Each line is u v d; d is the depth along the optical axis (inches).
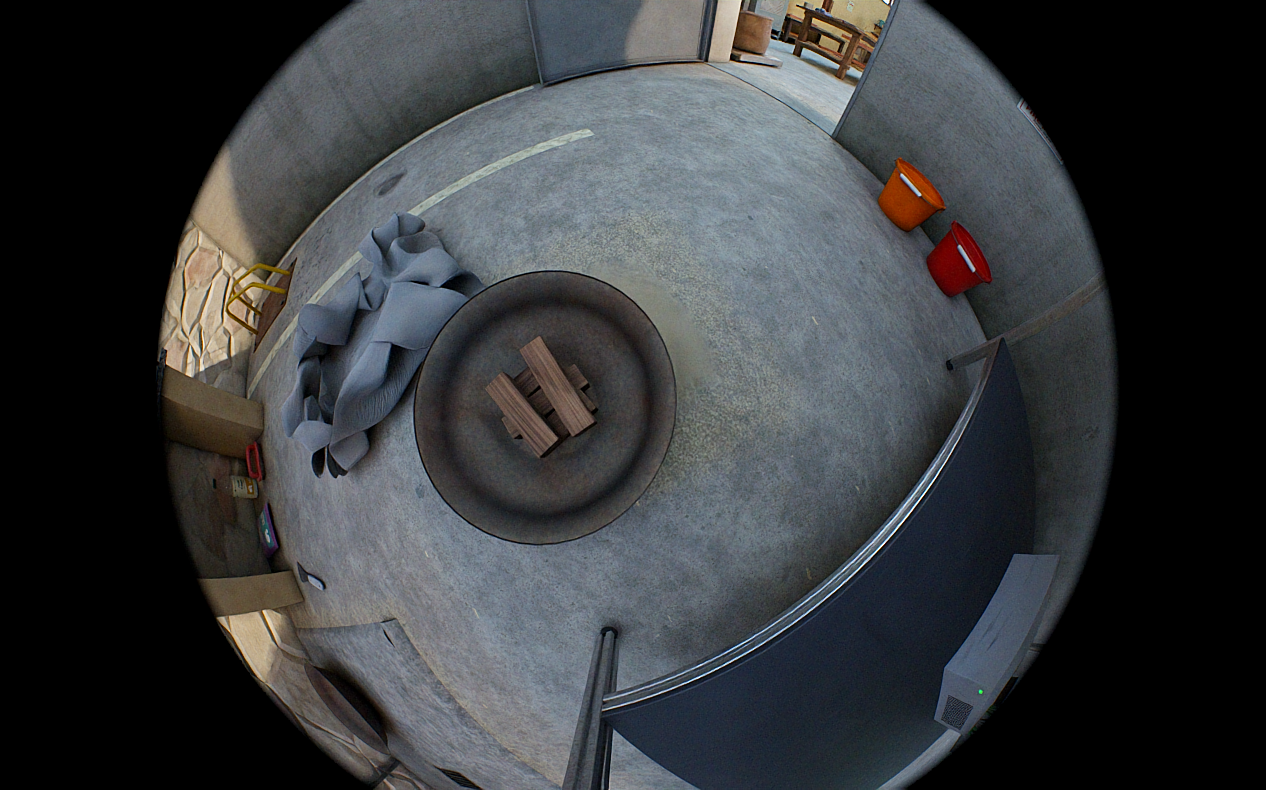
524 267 21.69
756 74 37.90
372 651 12.09
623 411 17.71
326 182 23.25
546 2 14.95
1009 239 11.61
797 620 8.46
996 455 9.42
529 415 15.99
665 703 7.13
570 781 3.03
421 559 15.95
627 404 17.66
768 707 6.80
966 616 6.51
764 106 31.56
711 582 16.35
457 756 8.49
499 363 18.62
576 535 13.21
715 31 29.37
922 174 19.54
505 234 22.64
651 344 15.91
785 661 7.54
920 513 8.93
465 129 29.12
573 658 14.66
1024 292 12.28
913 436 18.71
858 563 9.23
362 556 15.36
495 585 15.91
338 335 17.64
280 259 25.18
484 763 8.81
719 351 20.13
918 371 20.23
